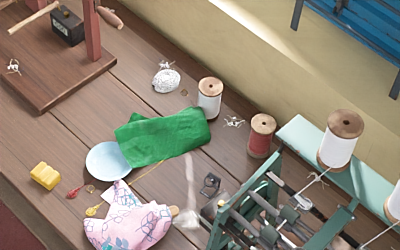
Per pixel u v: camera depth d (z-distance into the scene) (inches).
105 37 82.57
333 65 69.39
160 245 67.41
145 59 80.78
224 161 73.08
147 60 80.70
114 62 79.62
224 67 79.06
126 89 78.23
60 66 78.50
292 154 73.80
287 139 53.53
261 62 73.52
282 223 53.71
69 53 79.63
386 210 49.80
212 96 72.55
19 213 93.25
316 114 71.65
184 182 71.53
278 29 71.98
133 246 64.90
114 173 71.71
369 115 65.97
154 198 70.38
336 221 52.27
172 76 78.01
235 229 55.87
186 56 81.20
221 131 75.26
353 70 69.09
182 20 79.94
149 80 79.02
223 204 55.35
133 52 81.34
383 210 50.13
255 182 55.57
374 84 68.14
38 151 73.20
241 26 72.57
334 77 68.51
